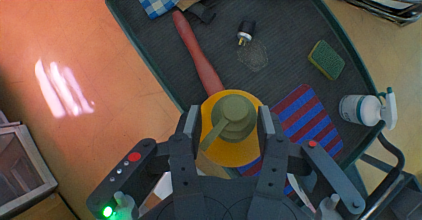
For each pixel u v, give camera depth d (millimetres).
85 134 1382
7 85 1370
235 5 531
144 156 113
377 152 1361
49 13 1321
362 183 1151
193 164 101
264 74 542
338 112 545
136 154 114
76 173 1405
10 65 1357
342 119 546
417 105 1326
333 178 93
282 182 89
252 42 537
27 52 1347
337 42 532
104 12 1322
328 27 529
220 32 536
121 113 1367
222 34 536
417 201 472
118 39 1335
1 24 1331
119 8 534
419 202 465
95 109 1369
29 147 1281
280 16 531
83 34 1334
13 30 1334
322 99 543
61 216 1171
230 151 199
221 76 543
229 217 82
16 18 1326
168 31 538
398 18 1169
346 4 1289
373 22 1290
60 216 1162
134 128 1372
